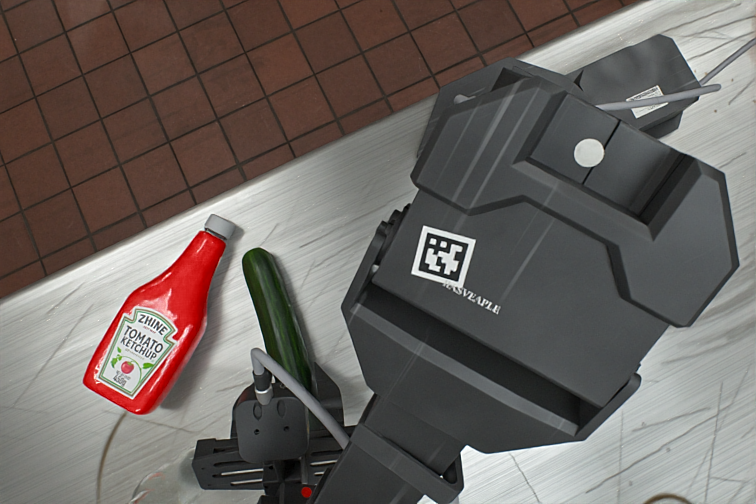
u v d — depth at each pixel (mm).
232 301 548
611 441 527
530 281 162
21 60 1544
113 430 530
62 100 1526
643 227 147
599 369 164
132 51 1546
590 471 523
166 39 1550
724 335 541
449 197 156
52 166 1498
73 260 1459
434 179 155
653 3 593
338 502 251
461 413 192
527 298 163
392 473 228
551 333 165
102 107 1522
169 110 1519
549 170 157
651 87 521
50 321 546
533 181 149
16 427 531
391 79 1529
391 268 171
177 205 1480
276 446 349
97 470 525
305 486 377
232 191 566
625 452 525
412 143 571
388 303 196
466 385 185
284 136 1507
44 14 1565
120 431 530
